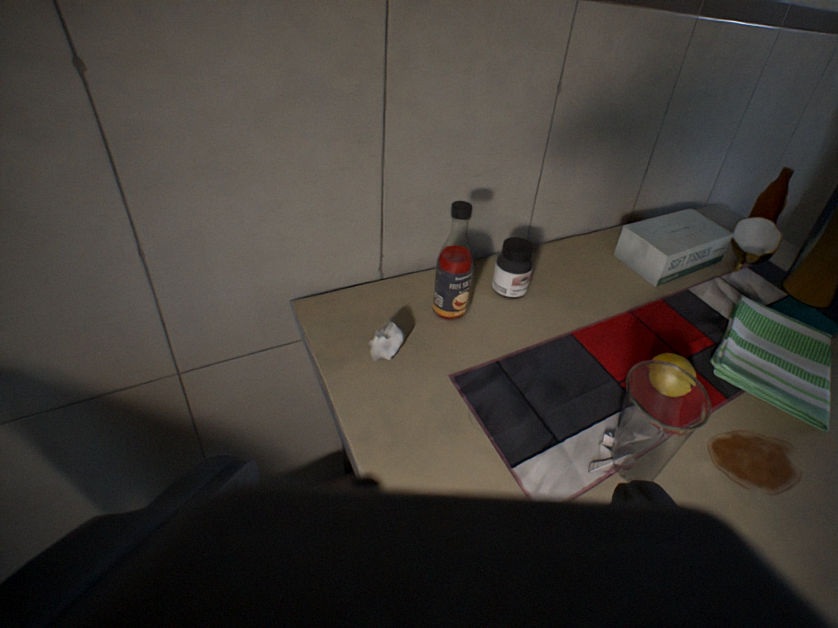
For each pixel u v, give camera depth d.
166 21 0.481
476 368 0.675
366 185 0.705
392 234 0.779
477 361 0.688
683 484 0.583
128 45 0.475
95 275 0.568
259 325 0.729
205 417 0.764
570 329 0.781
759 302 0.946
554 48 0.761
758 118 1.227
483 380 0.660
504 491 0.535
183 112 0.529
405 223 0.782
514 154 0.834
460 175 0.793
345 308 0.727
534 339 0.747
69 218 0.524
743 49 1.037
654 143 1.039
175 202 0.573
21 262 0.523
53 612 0.060
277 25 0.534
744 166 1.322
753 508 0.573
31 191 0.496
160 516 0.079
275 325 0.745
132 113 0.505
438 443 0.569
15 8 0.426
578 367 0.713
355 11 0.571
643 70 0.900
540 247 0.970
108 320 0.603
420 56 0.646
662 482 0.580
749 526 0.554
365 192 0.710
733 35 0.992
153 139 0.527
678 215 1.043
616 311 0.842
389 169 0.712
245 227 0.636
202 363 0.709
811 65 1.233
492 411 0.620
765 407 0.714
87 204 0.526
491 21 0.676
